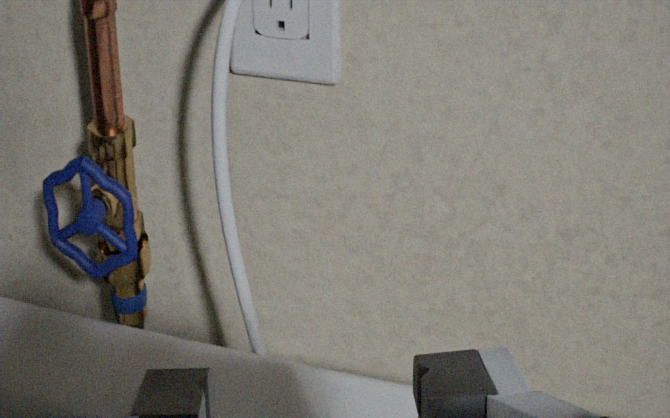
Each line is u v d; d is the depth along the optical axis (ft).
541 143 1.633
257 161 1.809
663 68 1.509
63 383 1.341
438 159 1.703
